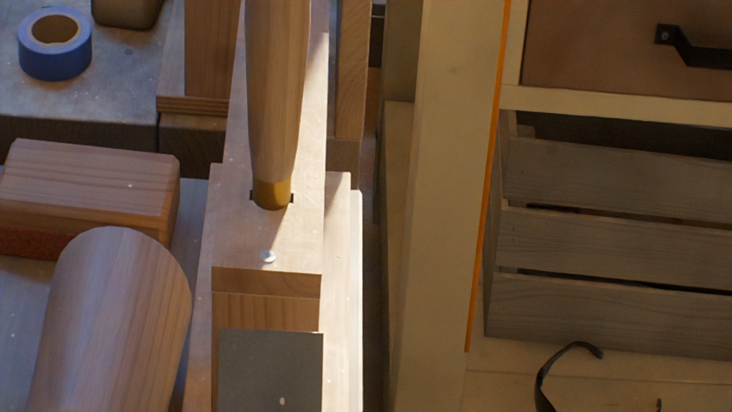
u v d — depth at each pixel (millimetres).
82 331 702
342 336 805
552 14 1402
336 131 954
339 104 944
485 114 1456
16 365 784
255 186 678
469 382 1802
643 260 1778
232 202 682
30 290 829
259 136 658
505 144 1753
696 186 1721
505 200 1766
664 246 1766
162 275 743
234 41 936
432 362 1613
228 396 628
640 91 1445
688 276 1787
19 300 822
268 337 633
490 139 1395
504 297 1816
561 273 1953
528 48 1421
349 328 829
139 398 693
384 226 2072
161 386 714
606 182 1725
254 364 631
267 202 677
